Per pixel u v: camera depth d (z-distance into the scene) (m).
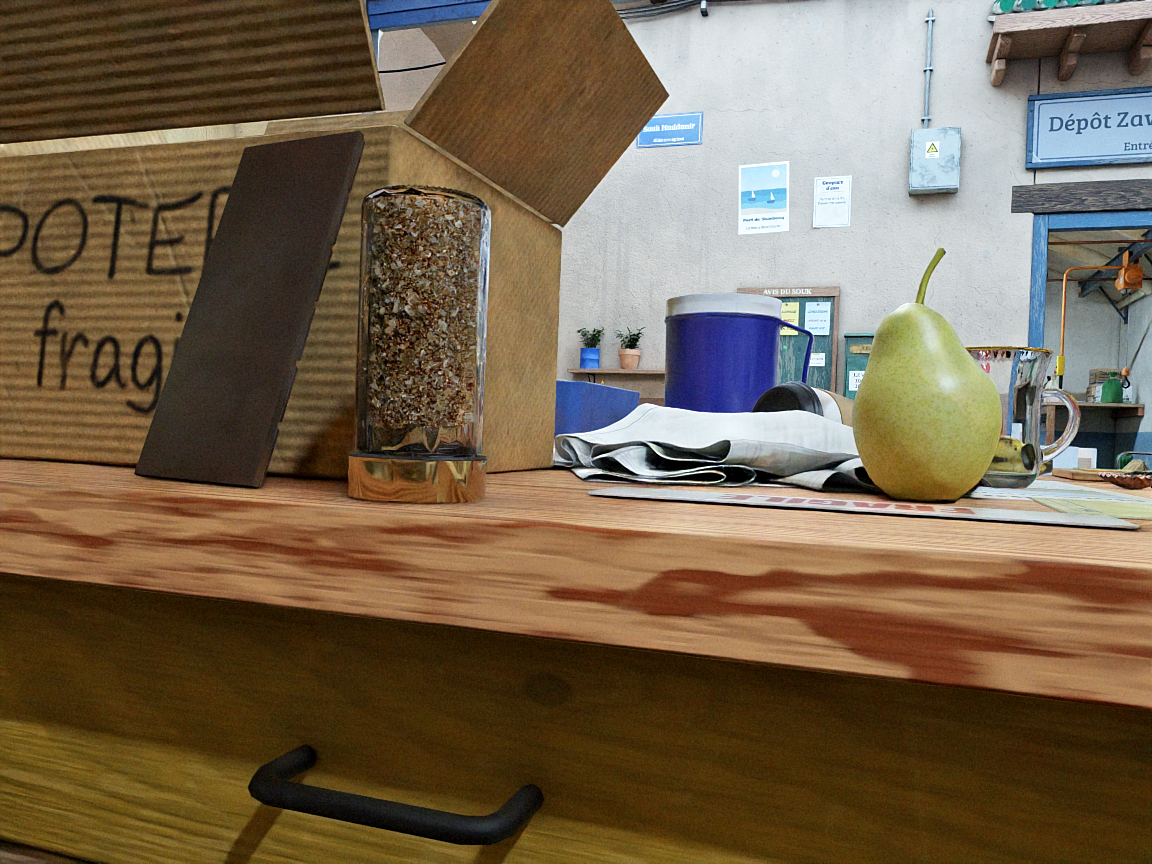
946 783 0.265
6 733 0.385
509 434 0.537
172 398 0.385
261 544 0.302
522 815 0.289
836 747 0.275
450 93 0.415
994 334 5.051
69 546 0.329
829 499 0.385
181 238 0.441
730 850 0.286
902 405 0.403
